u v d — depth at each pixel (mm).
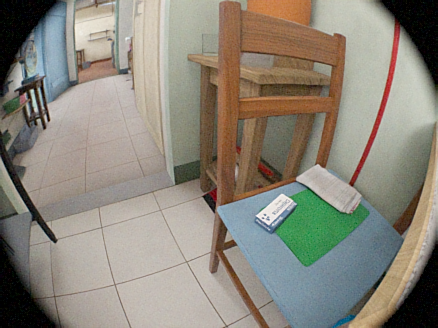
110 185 1135
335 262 346
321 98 481
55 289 545
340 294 283
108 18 6007
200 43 798
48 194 996
